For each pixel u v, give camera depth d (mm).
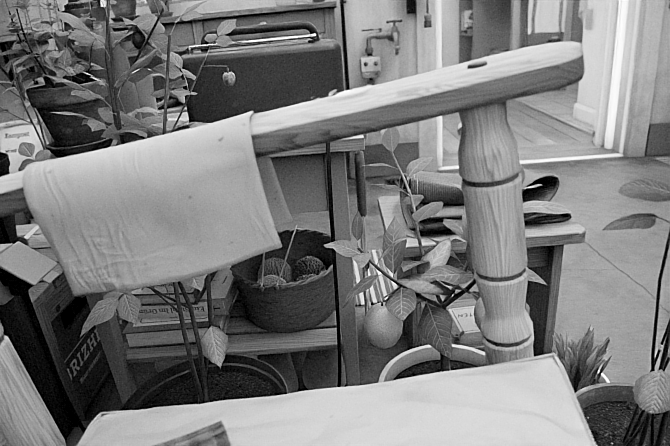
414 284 674
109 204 329
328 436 315
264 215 351
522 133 3036
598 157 2470
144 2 2194
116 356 935
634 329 1183
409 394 346
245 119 335
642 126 2373
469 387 342
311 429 326
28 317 802
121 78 555
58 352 919
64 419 874
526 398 328
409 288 659
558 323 1234
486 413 313
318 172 805
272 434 329
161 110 2094
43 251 1057
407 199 798
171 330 969
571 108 3618
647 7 2167
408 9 2164
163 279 356
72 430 927
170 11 2170
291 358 1197
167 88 608
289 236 1174
